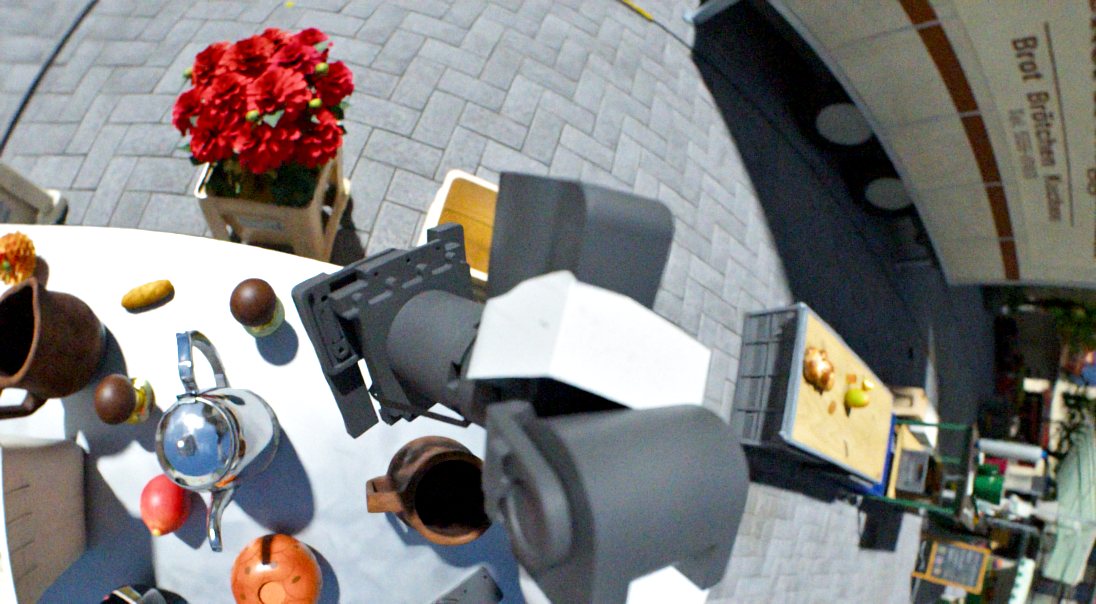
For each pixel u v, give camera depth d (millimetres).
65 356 210
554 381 133
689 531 126
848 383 1646
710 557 144
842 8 772
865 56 993
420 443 487
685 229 1414
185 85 435
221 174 393
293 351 454
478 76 892
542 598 146
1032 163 918
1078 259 1232
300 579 430
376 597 569
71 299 204
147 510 327
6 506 138
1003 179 1193
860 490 2476
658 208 115
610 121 1156
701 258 1483
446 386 180
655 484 115
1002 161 1079
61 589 285
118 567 348
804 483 2169
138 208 507
